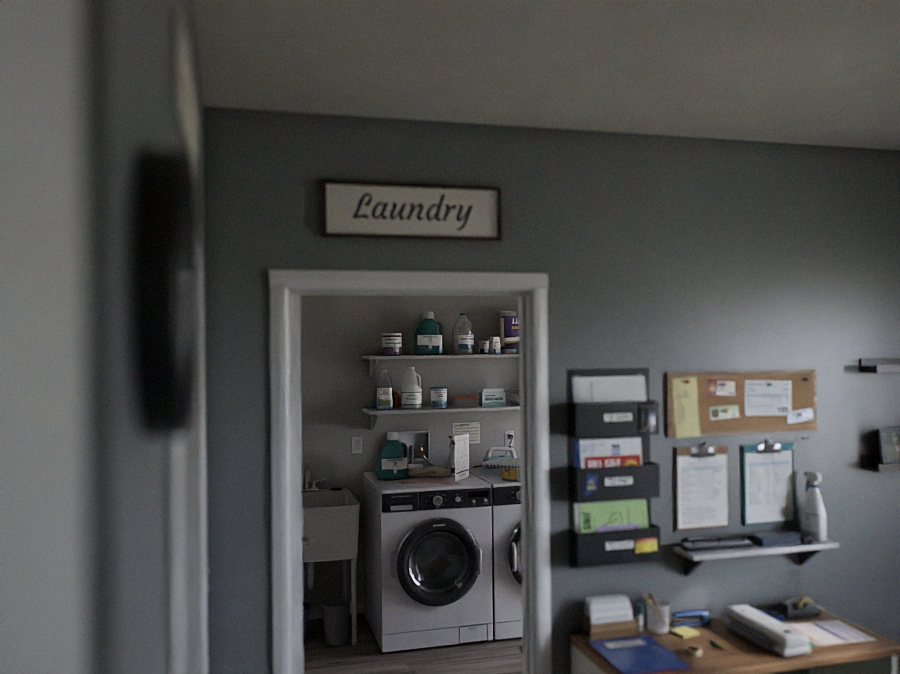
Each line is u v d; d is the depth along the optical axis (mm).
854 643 2870
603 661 2733
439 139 2899
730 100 2686
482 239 2909
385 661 4682
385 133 2847
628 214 3090
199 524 1993
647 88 2549
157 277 710
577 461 3013
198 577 1991
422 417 5652
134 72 772
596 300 3051
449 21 2000
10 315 392
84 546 579
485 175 2942
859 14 1984
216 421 2687
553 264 3008
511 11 1943
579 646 2901
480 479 5117
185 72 1405
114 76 640
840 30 2086
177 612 1097
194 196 926
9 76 394
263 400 2728
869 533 3362
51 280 481
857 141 3266
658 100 2678
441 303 5698
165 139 1126
